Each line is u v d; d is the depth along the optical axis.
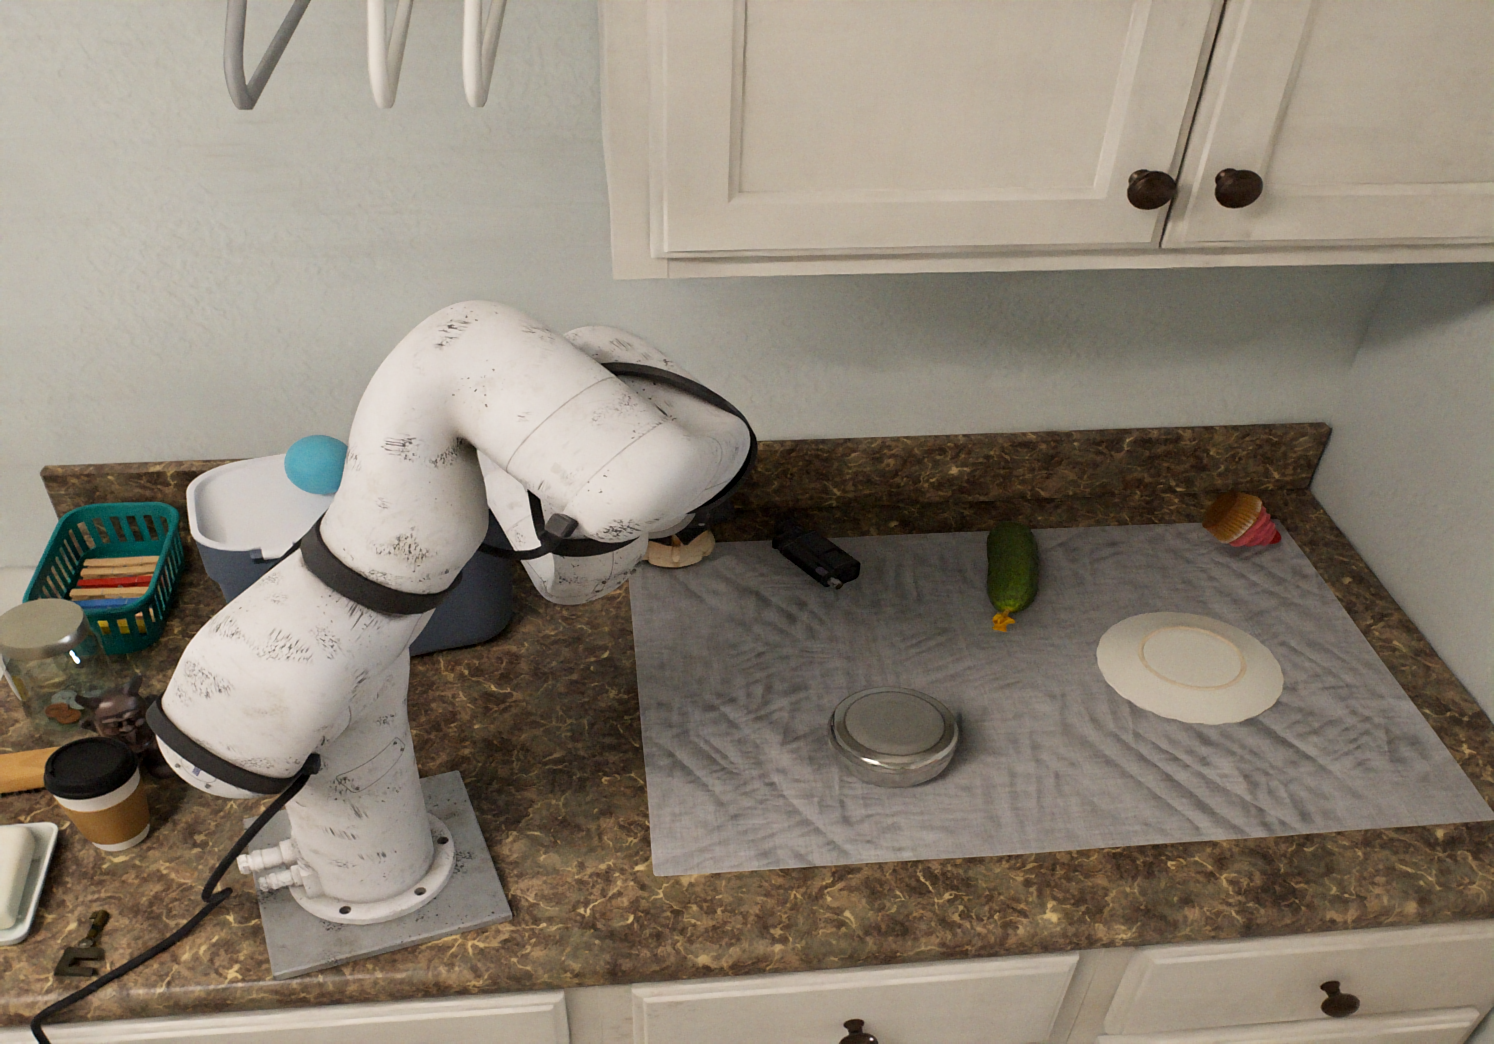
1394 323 1.442
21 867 1.089
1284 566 1.502
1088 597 1.448
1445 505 1.373
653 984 1.119
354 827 1.015
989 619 1.414
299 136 1.218
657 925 1.097
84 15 1.128
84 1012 1.032
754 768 1.236
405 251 1.307
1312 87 0.952
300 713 0.795
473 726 1.269
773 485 1.533
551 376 0.752
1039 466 1.555
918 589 1.451
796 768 1.238
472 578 1.269
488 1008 1.104
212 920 1.087
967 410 1.512
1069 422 1.539
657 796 1.206
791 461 1.512
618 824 1.180
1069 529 1.545
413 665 1.334
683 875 1.138
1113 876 1.150
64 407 1.386
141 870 1.124
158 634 1.349
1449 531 1.369
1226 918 1.123
